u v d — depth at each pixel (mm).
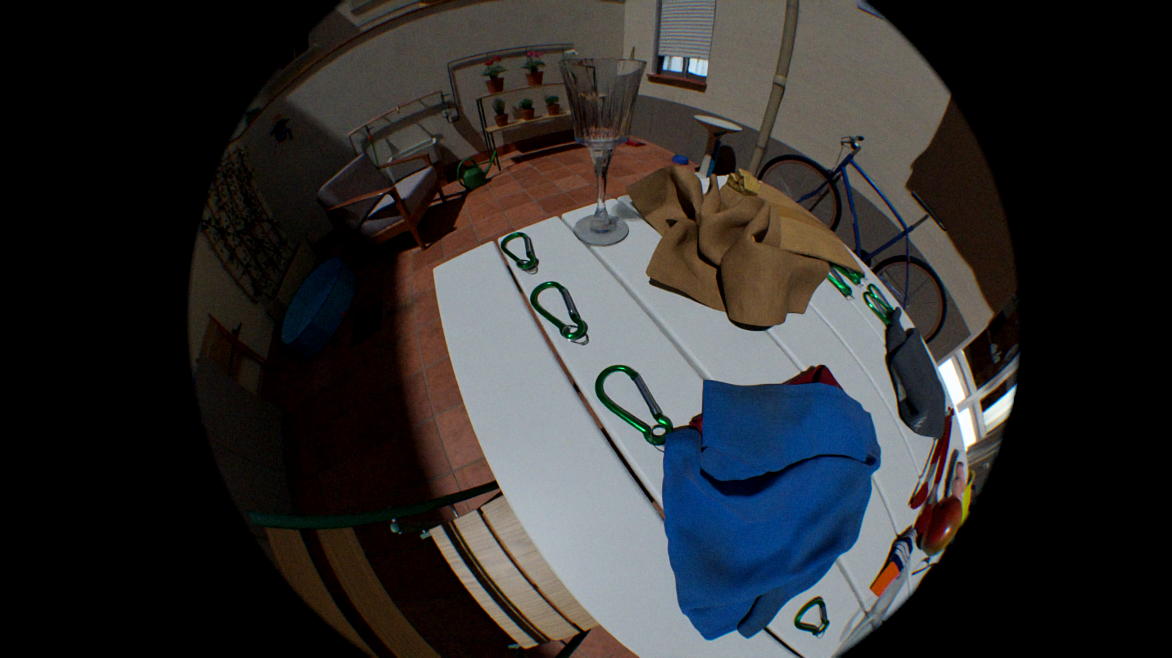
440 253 1373
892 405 167
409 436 764
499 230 1479
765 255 187
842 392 164
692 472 140
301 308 1049
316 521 90
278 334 911
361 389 846
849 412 148
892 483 110
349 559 92
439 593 387
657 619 87
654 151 2378
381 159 1539
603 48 1750
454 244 1417
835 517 111
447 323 234
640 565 120
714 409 177
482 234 1463
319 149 906
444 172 1931
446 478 693
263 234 675
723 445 155
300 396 737
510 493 150
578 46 1634
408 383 894
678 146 2271
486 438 173
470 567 254
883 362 203
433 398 868
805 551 99
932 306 690
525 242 290
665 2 989
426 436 775
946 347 583
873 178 831
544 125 2347
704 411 178
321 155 970
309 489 447
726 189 279
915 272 784
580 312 243
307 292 1100
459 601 386
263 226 675
